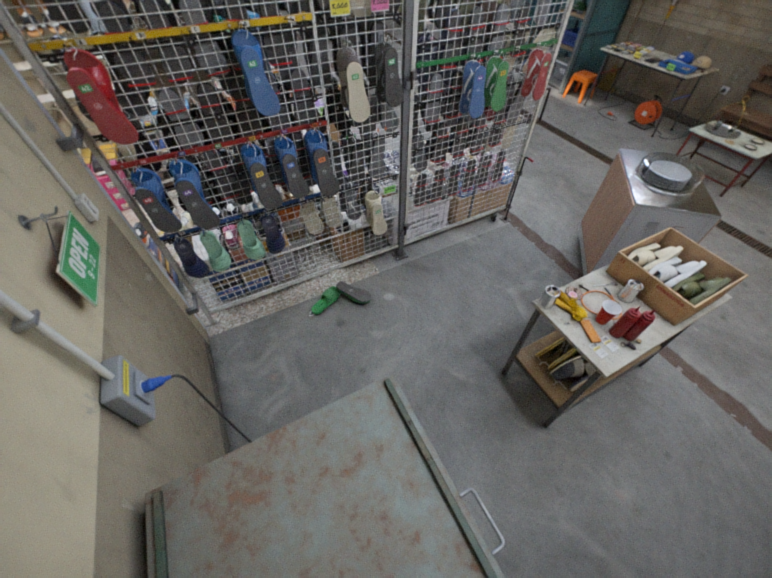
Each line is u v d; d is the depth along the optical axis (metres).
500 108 2.205
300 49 6.703
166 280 1.973
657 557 1.643
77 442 0.821
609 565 1.622
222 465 0.987
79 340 0.977
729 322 2.542
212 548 0.863
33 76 2.854
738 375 2.264
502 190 3.191
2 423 0.651
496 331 2.474
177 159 1.619
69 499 0.735
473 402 2.131
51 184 1.148
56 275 0.987
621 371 1.998
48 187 1.123
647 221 2.162
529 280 2.798
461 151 2.519
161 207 1.615
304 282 2.764
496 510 1.762
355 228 2.637
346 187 2.303
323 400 2.131
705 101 4.406
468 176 2.731
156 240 1.867
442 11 1.774
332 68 6.019
